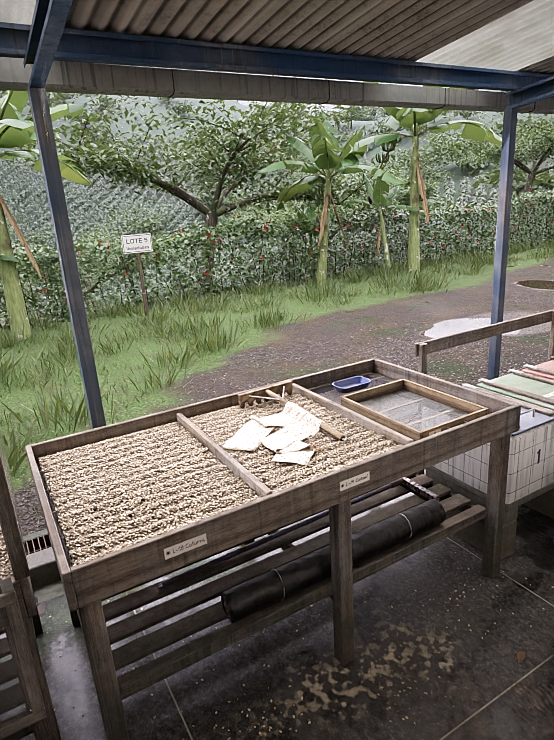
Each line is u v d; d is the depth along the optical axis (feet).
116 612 6.383
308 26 7.279
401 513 7.417
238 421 7.649
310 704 6.229
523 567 8.243
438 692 6.273
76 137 41.334
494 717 5.932
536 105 12.227
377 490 8.381
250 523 5.289
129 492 5.926
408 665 6.659
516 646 6.831
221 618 6.202
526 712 5.965
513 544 8.493
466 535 8.898
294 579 6.359
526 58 9.930
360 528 7.695
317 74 8.285
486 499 7.787
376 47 8.487
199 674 6.728
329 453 6.469
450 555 8.625
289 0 6.559
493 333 9.897
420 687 6.352
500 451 7.369
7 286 25.658
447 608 7.530
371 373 9.638
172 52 7.264
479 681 6.379
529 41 8.899
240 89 8.590
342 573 6.274
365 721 5.983
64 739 6.005
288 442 6.756
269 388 8.296
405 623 7.315
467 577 8.109
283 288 35.038
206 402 8.119
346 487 5.862
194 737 5.930
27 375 19.527
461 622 7.270
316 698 6.299
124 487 6.004
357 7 6.972
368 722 5.970
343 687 6.418
